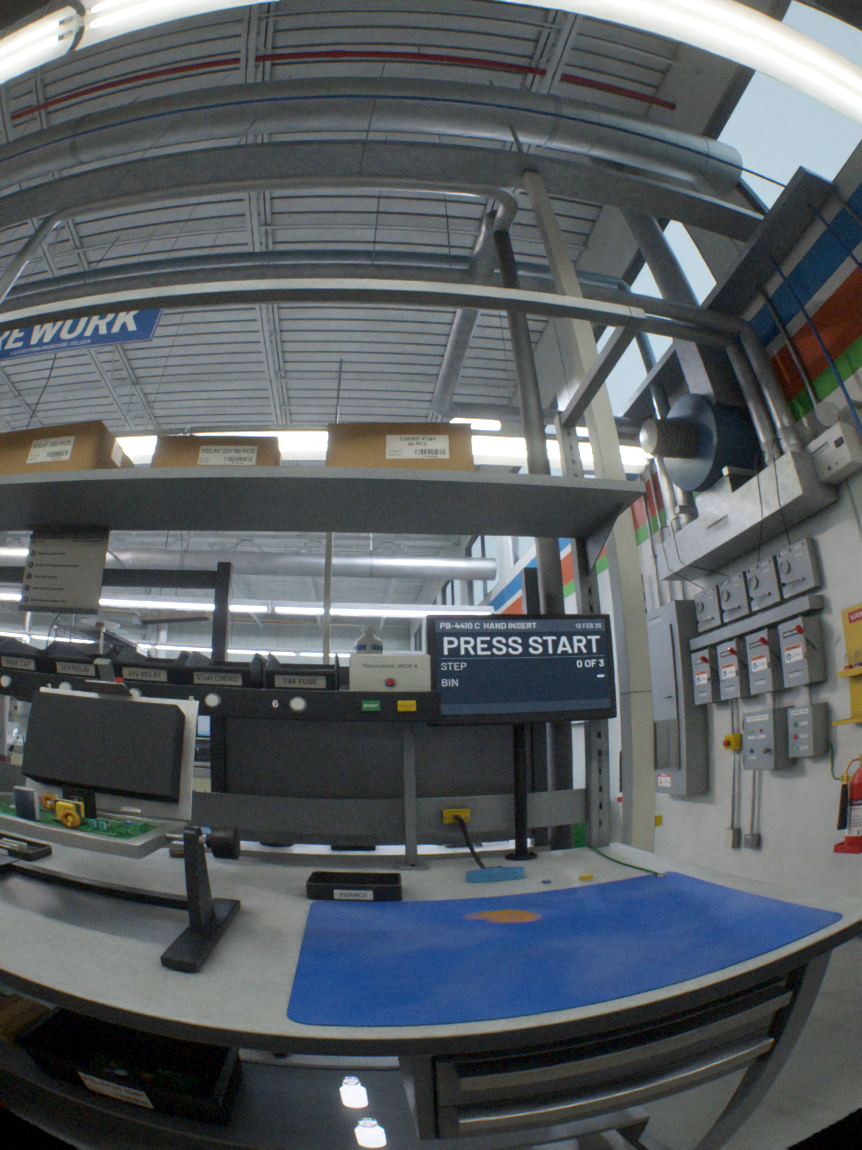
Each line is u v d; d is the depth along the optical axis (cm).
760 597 253.5
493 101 193.0
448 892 76.9
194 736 73.6
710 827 275.7
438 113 198.8
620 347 103.3
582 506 107.3
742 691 254.6
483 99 192.1
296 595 1700.9
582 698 106.6
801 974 37.4
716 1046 33.8
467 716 103.3
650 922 52.8
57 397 649.0
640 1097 28.4
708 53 174.2
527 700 105.3
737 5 40.4
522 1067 31.0
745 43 59.2
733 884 61.7
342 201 405.3
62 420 706.9
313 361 647.3
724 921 47.5
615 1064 30.6
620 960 42.4
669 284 282.7
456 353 267.2
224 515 107.9
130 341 139.1
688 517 303.1
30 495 92.5
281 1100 57.3
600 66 241.2
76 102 218.7
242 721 114.0
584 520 114.3
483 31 215.0
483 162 181.2
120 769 64.6
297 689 90.3
